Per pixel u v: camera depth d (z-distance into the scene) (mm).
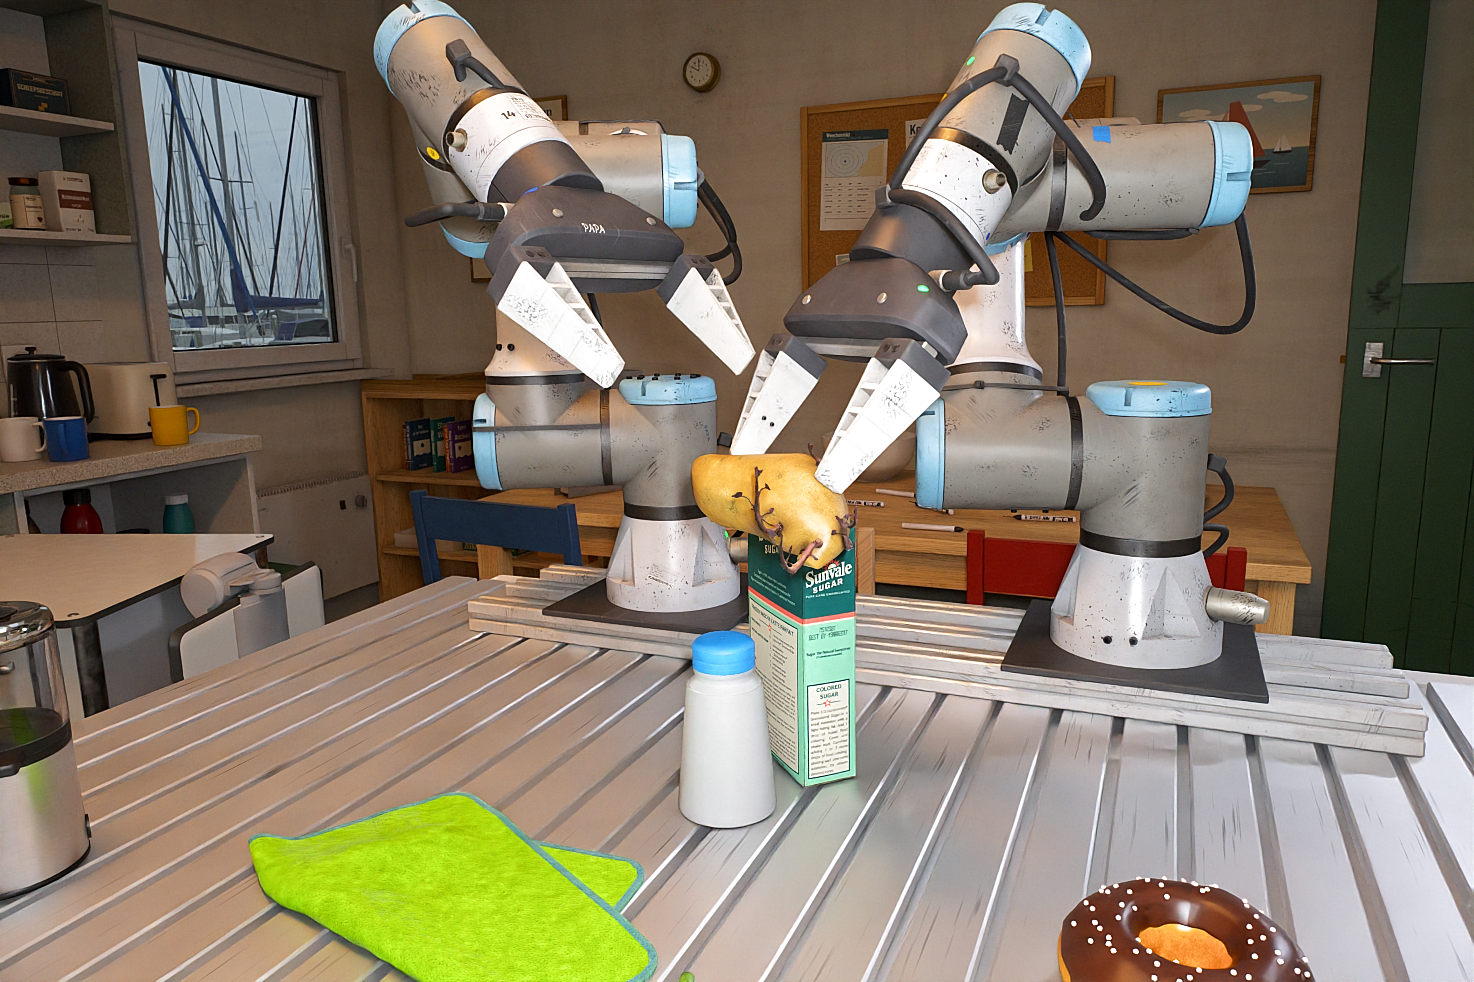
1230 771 664
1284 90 2643
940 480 768
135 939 512
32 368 2413
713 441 929
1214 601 754
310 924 518
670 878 553
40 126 2527
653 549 912
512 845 581
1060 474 753
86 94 2619
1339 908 514
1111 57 2805
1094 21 2806
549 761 698
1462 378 2500
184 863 586
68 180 2598
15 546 1518
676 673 871
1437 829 591
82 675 1172
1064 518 2108
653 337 3528
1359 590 2678
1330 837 581
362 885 532
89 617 1162
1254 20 2656
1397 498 2605
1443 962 472
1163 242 2835
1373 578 2660
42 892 555
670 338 3502
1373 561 2653
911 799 635
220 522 2717
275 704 809
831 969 475
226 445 2531
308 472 3542
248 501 2660
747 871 565
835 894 535
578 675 860
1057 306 852
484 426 884
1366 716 685
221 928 516
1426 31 2411
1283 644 813
